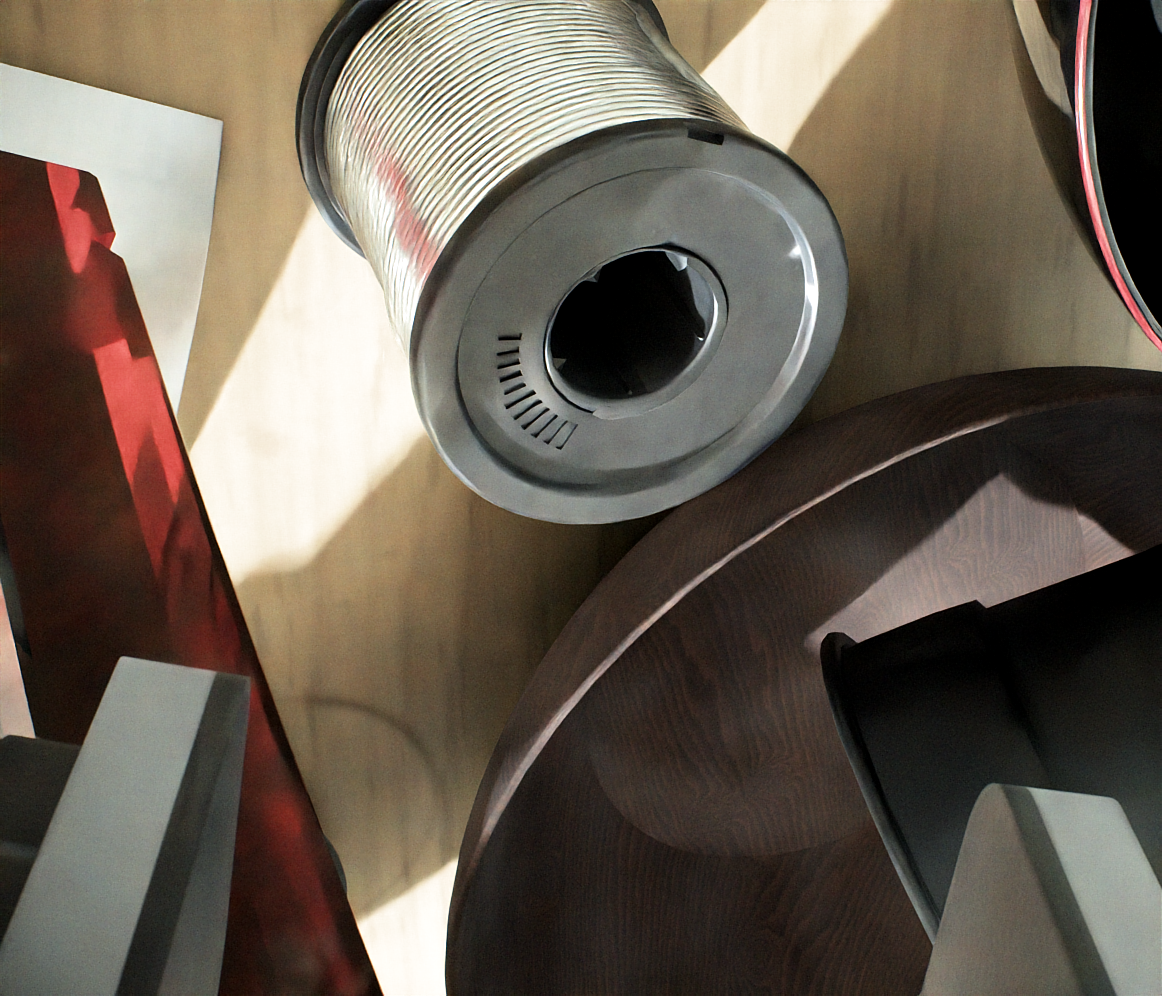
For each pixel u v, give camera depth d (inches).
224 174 10.86
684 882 15.45
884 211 12.82
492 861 13.14
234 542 12.29
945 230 13.10
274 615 12.73
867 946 16.10
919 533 14.46
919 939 16.19
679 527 11.77
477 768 14.22
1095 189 9.40
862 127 12.37
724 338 9.86
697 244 9.47
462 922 12.00
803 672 14.82
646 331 10.17
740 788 15.28
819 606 14.49
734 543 11.09
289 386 11.81
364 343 11.85
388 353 11.96
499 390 9.50
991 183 13.03
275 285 11.38
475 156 9.27
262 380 11.71
